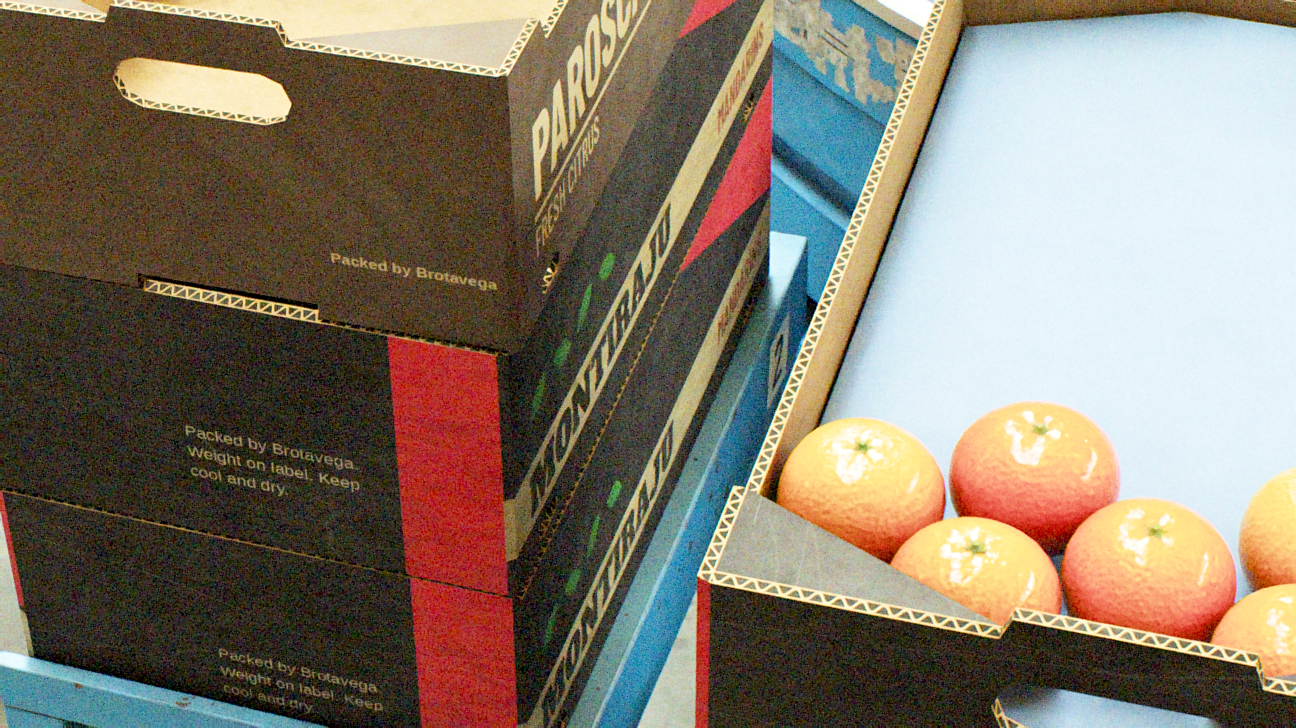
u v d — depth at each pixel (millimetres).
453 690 1594
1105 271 1199
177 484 1585
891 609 990
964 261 1216
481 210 1383
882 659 1000
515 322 1419
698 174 1724
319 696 1643
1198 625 998
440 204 1391
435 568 1541
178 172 1446
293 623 1614
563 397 1539
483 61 1341
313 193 1419
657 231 1658
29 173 1487
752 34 1790
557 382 1523
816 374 1136
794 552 1017
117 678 1702
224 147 1424
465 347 1440
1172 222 1218
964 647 981
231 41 1381
